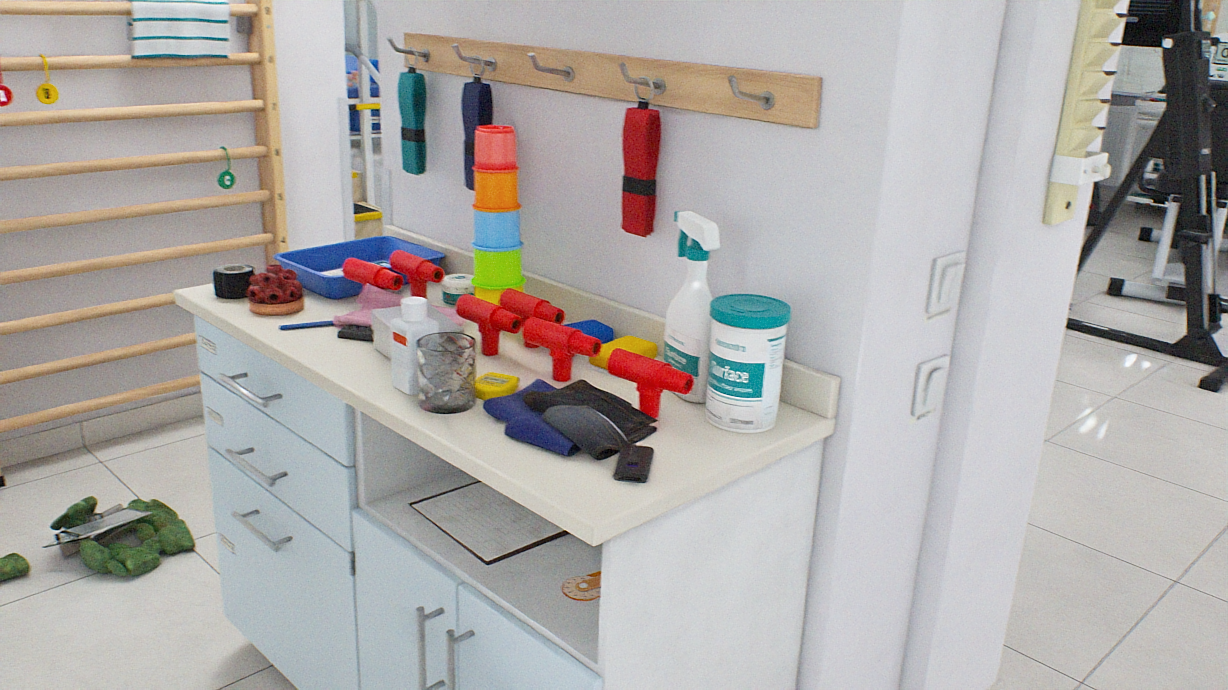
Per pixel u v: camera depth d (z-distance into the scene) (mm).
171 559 2530
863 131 1359
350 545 1675
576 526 1181
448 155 2043
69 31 2787
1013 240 1575
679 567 1325
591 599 1413
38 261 2884
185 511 2755
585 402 1425
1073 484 3113
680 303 1493
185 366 3271
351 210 3545
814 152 1421
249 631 2091
